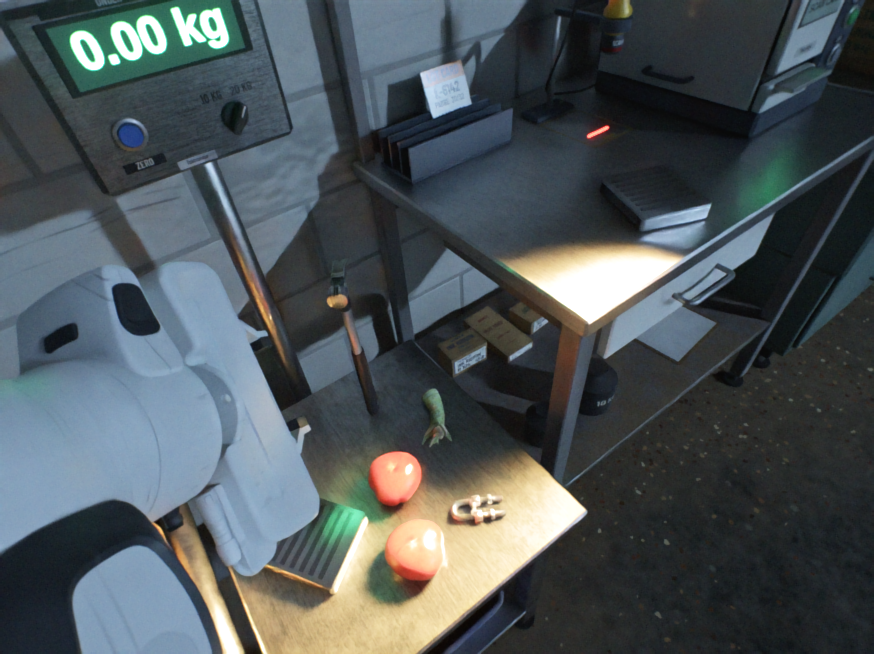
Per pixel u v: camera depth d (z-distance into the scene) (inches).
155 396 8.94
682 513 54.12
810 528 51.86
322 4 34.82
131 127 22.63
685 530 52.83
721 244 31.39
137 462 8.18
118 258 36.37
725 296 60.21
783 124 39.99
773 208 33.26
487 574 28.47
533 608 45.05
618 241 31.14
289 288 46.66
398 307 52.31
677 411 63.18
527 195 35.88
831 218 46.74
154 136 23.68
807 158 36.05
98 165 23.02
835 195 45.60
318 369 55.11
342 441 35.64
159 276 11.67
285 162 39.63
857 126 38.70
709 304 59.50
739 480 56.14
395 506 31.84
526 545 29.42
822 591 47.73
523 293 30.12
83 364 8.64
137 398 8.57
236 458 11.74
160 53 21.94
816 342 68.99
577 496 56.50
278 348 36.80
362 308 53.76
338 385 39.35
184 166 25.17
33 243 32.76
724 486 55.81
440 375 39.15
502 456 33.68
